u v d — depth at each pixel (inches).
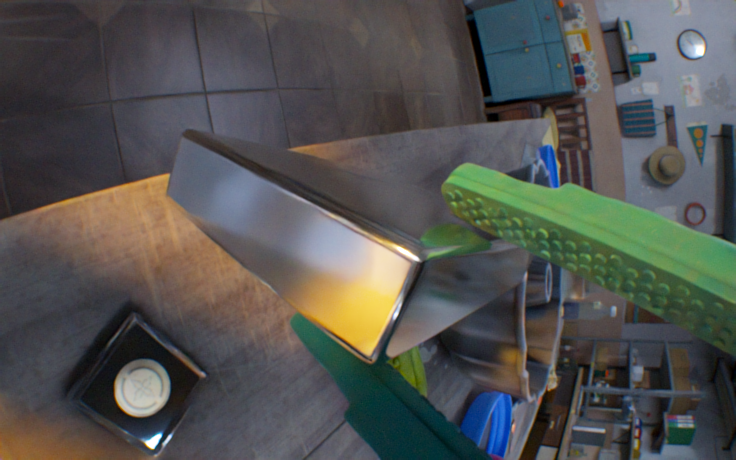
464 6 111.13
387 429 2.51
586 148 114.79
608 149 110.06
